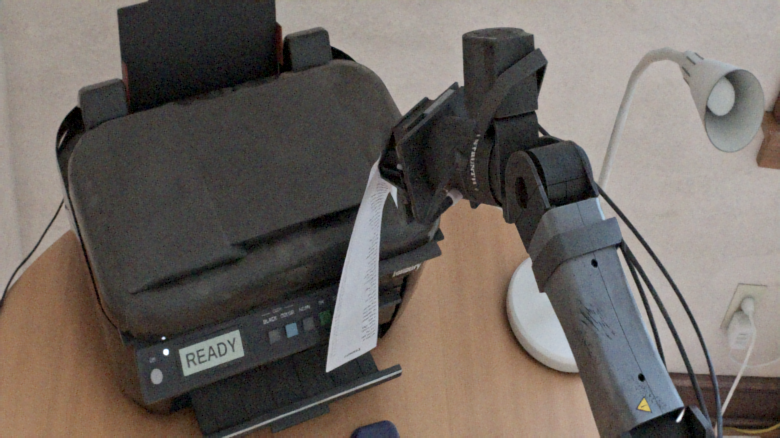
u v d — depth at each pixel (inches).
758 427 97.86
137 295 47.03
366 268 50.71
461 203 65.39
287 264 49.68
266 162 52.26
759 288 88.07
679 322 90.00
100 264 47.87
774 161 79.14
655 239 84.10
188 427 53.24
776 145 76.25
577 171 37.72
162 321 47.15
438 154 42.18
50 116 73.35
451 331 59.70
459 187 41.78
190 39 57.06
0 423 51.12
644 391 34.34
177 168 50.98
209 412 52.64
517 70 38.89
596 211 37.16
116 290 47.08
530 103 39.70
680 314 89.42
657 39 73.00
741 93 43.35
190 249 48.34
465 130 41.64
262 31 59.04
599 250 36.59
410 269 53.77
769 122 76.23
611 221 37.08
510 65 39.12
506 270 62.95
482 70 39.67
